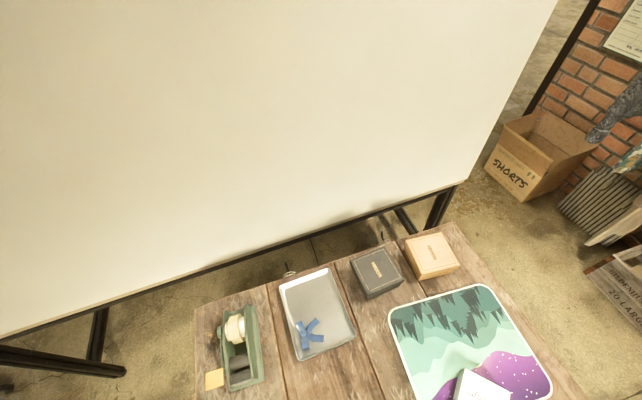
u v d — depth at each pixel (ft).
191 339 4.705
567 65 5.296
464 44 1.846
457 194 6.283
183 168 1.821
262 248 2.917
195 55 1.358
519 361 1.639
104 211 1.862
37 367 3.240
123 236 2.090
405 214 5.152
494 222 5.756
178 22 1.239
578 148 5.466
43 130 1.376
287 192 2.355
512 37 1.939
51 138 1.416
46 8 1.067
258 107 1.679
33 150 1.429
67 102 1.322
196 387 1.677
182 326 4.851
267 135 1.852
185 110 1.542
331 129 2.002
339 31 1.507
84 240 1.990
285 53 1.496
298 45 1.488
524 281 4.949
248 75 1.516
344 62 1.651
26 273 2.036
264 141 1.881
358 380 1.645
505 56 2.049
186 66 1.380
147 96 1.422
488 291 1.907
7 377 4.525
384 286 1.839
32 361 3.124
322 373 1.679
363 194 2.772
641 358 4.118
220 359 1.764
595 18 4.689
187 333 4.771
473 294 1.901
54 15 1.089
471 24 1.752
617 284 4.458
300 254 5.587
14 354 2.997
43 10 1.069
